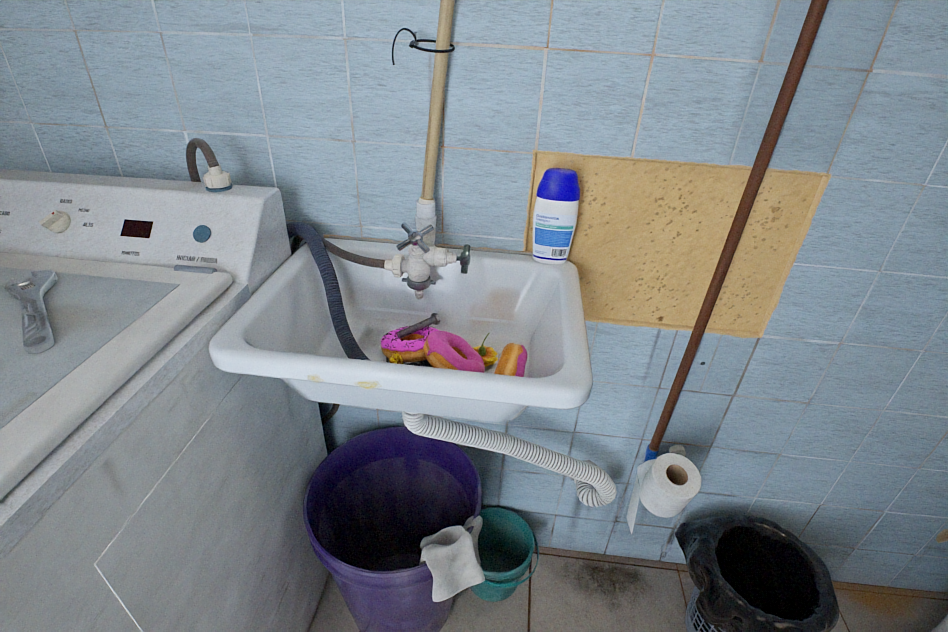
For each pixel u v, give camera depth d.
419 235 0.762
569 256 0.888
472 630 1.164
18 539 0.399
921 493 1.085
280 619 0.948
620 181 0.806
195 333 0.615
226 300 0.684
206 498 0.666
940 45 0.645
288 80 0.775
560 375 0.597
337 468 1.082
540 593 1.246
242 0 0.720
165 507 0.582
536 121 0.764
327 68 0.758
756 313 0.903
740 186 0.787
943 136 0.702
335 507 1.099
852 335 0.895
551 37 0.700
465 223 0.870
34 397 0.475
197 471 0.640
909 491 1.086
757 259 0.848
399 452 1.160
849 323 0.882
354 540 1.193
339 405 1.140
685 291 0.898
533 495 1.241
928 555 1.195
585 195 0.825
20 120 0.864
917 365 0.911
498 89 0.746
